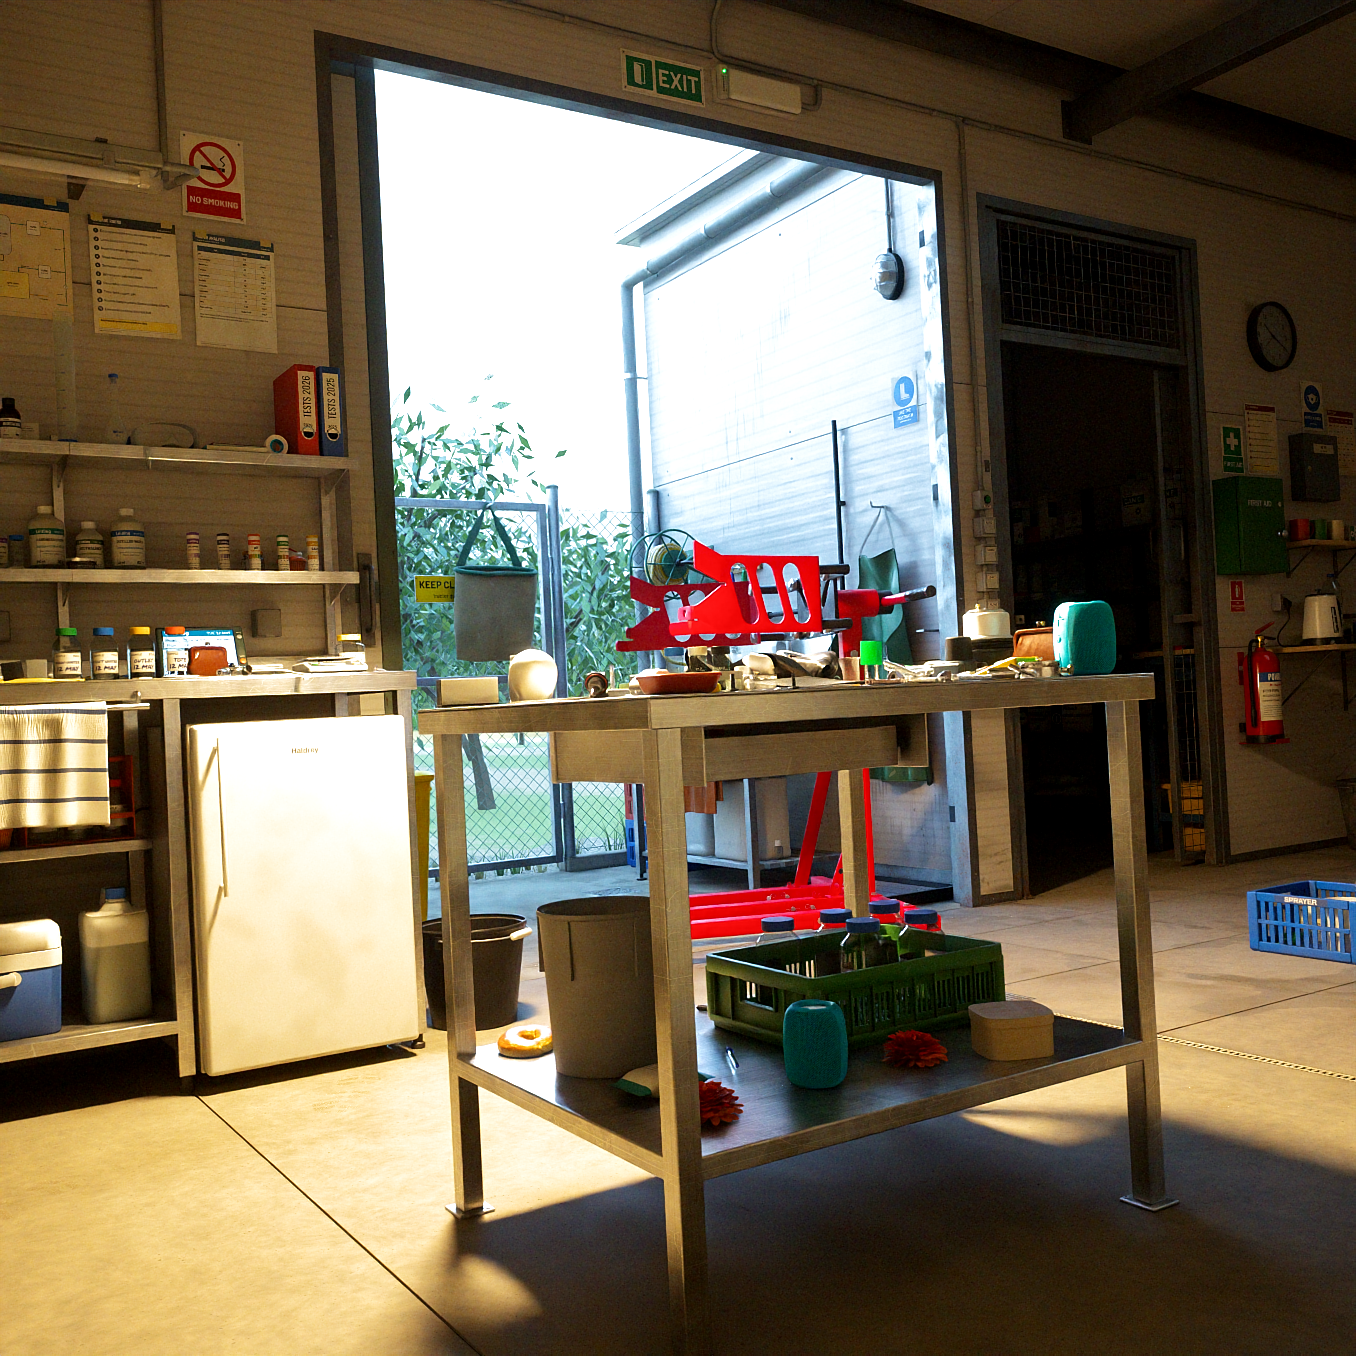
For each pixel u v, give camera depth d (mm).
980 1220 2030
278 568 3508
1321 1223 1956
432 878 6694
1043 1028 1983
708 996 2269
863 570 5625
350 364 3885
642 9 4335
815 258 5876
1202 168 5824
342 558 3740
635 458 7067
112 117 3465
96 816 2814
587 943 1977
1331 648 5650
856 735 2139
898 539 5493
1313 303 6218
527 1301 1829
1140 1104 2053
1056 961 3906
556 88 4154
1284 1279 1781
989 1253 1910
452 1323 1775
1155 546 7580
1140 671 7649
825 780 4692
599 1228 2074
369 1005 3118
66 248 3390
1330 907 3710
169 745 2972
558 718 1784
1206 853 5737
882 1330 1695
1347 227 6387
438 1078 2979
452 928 2162
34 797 2751
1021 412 8376
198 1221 2188
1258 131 5920
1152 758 6297
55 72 3397
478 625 6359
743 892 4700
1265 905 3882
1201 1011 3235
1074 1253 1895
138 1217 2219
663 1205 2156
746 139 4534
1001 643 2243
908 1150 2357
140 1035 2917
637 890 5861
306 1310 1836
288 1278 1945
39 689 2809
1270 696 5673
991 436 5086
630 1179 2282
